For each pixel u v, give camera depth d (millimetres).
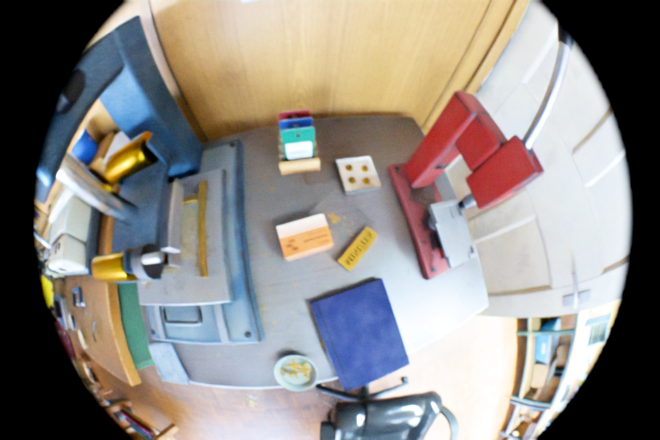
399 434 383
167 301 230
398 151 484
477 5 130
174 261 205
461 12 177
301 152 387
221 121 434
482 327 1039
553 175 268
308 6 203
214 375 246
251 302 290
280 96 426
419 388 861
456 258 311
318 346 304
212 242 281
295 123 339
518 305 432
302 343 304
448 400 794
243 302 285
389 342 304
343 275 358
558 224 271
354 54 345
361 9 222
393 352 297
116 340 138
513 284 480
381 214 411
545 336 648
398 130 516
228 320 269
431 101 529
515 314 440
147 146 164
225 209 339
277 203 397
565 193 231
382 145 484
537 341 737
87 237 158
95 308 137
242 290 292
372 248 383
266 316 315
